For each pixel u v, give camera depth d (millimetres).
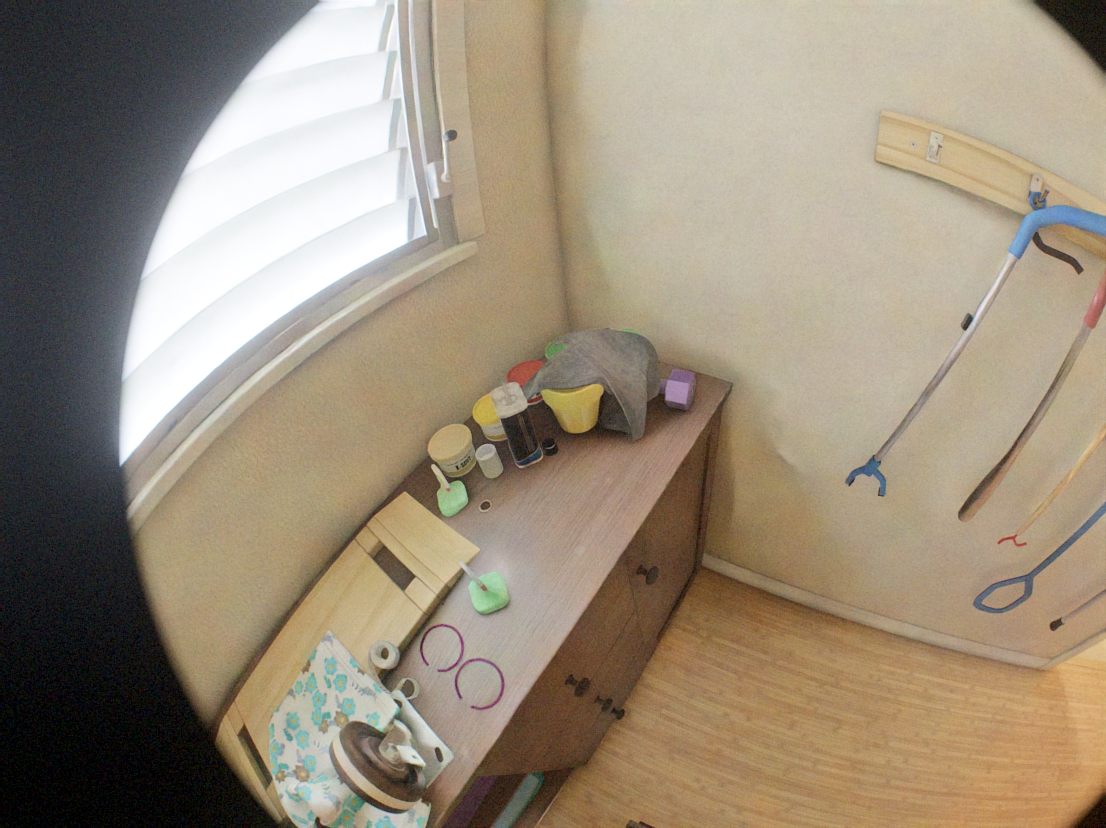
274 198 219
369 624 347
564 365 582
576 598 430
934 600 906
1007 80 220
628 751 846
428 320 519
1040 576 659
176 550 169
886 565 908
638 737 880
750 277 617
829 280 556
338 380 397
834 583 1061
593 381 567
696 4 324
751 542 1107
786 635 1118
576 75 466
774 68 366
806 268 562
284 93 167
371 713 265
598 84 470
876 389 635
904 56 275
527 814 615
